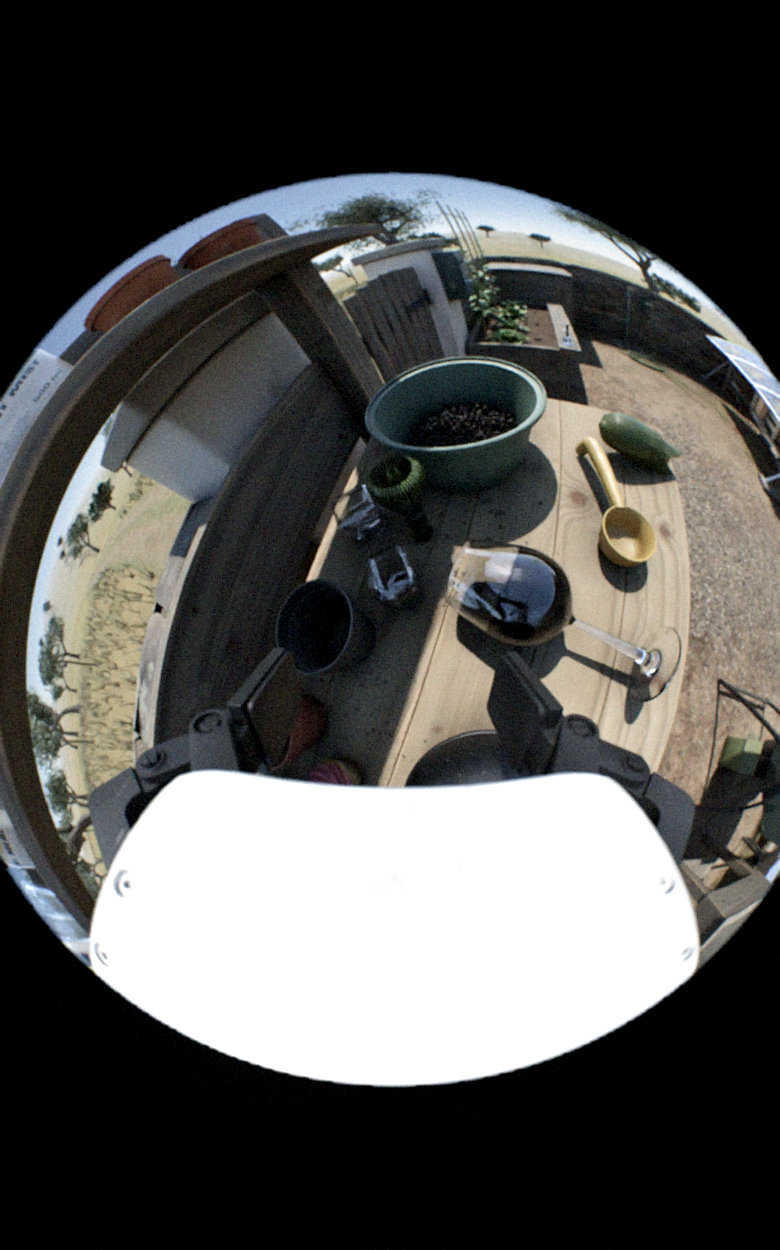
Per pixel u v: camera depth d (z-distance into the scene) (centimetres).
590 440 21.5
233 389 24.3
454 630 29.0
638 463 22.9
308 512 40.7
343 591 24.3
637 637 21.3
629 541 22.5
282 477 33.4
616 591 22.9
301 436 33.1
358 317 40.9
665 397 78.6
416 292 51.9
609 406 99.1
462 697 27.3
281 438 30.2
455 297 56.1
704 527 71.1
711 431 60.4
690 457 73.7
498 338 89.3
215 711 6.3
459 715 27.1
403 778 27.7
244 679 37.6
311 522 42.1
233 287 6.2
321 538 55.9
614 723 20.8
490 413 29.5
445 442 31.2
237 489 27.6
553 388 96.2
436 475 28.3
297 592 27.1
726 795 41.5
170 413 18.5
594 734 5.6
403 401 30.0
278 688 8.5
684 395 68.4
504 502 29.5
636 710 20.0
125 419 14.2
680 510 19.9
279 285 12.3
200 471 32.9
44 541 8.0
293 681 10.0
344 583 35.4
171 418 19.1
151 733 23.7
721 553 65.3
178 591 25.1
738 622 57.6
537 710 6.8
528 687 7.7
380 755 29.2
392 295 43.7
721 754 50.9
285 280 11.5
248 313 15.9
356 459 56.4
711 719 59.6
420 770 20.0
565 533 26.1
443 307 62.1
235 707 6.3
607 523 23.0
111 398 6.7
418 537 31.4
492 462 24.5
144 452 26.1
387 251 30.1
